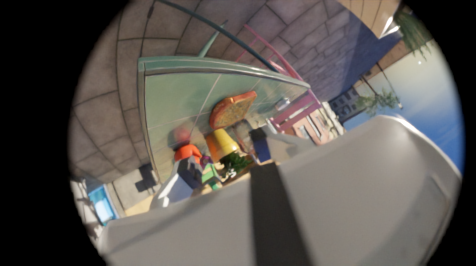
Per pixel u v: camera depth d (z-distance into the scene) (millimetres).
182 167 67
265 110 471
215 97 191
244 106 274
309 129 7649
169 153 258
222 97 205
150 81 78
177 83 109
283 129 1170
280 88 331
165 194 53
